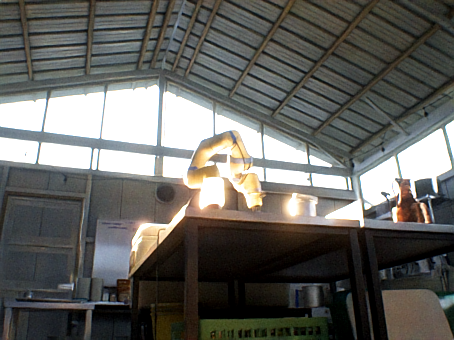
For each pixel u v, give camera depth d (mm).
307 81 5503
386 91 5264
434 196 4360
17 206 4608
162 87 5806
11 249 4413
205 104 6582
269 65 5437
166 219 5137
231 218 1201
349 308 1381
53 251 4559
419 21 4247
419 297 1456
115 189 5062
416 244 1647
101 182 5035
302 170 6069
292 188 5858
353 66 5051
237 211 1217
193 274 1111
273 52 5216
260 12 4727
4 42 4484
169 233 1338
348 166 6439
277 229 1256
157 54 5596
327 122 6031
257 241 1482
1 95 5014
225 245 1529
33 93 5207
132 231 4870
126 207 5023
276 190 5755
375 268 1317
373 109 5617
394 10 4226
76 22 4602
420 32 4359
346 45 4800
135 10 4744
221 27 5086
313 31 4762
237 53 5449
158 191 5217
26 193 4626
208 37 5292
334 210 6054
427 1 4023
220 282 2413
